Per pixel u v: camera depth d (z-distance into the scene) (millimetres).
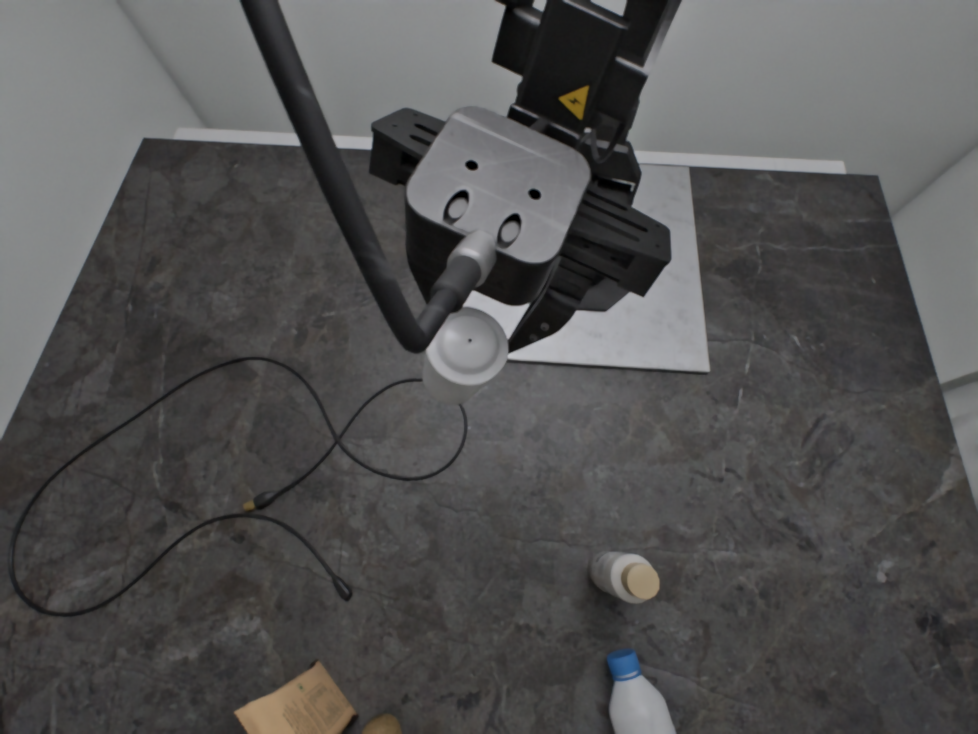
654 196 725
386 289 81
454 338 253
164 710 488
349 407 609
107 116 1059
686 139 1276
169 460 584
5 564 540
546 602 524
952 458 583
